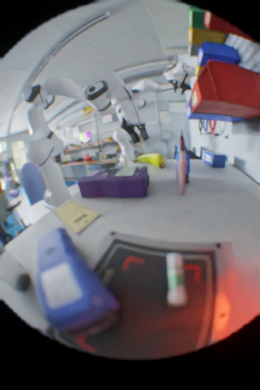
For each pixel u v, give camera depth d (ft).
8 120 5.181
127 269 0.283
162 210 0.601
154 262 0.302
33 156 1.079
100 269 0.279
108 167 7.650
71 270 0.180
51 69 3.037
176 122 6.439
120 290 0.207
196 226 0.439
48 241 0.268
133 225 0.513
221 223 0.407
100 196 0.802
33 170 4.378
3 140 7.837
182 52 1.750
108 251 0.359
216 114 0.893
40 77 3.152
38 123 1.148
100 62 4.323
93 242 0.413
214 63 0.355
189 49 0.712
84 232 0.471
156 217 0.552
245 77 0.284
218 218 0.444
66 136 10.093
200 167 1.289
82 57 3.234
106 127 8.230
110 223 0.537
